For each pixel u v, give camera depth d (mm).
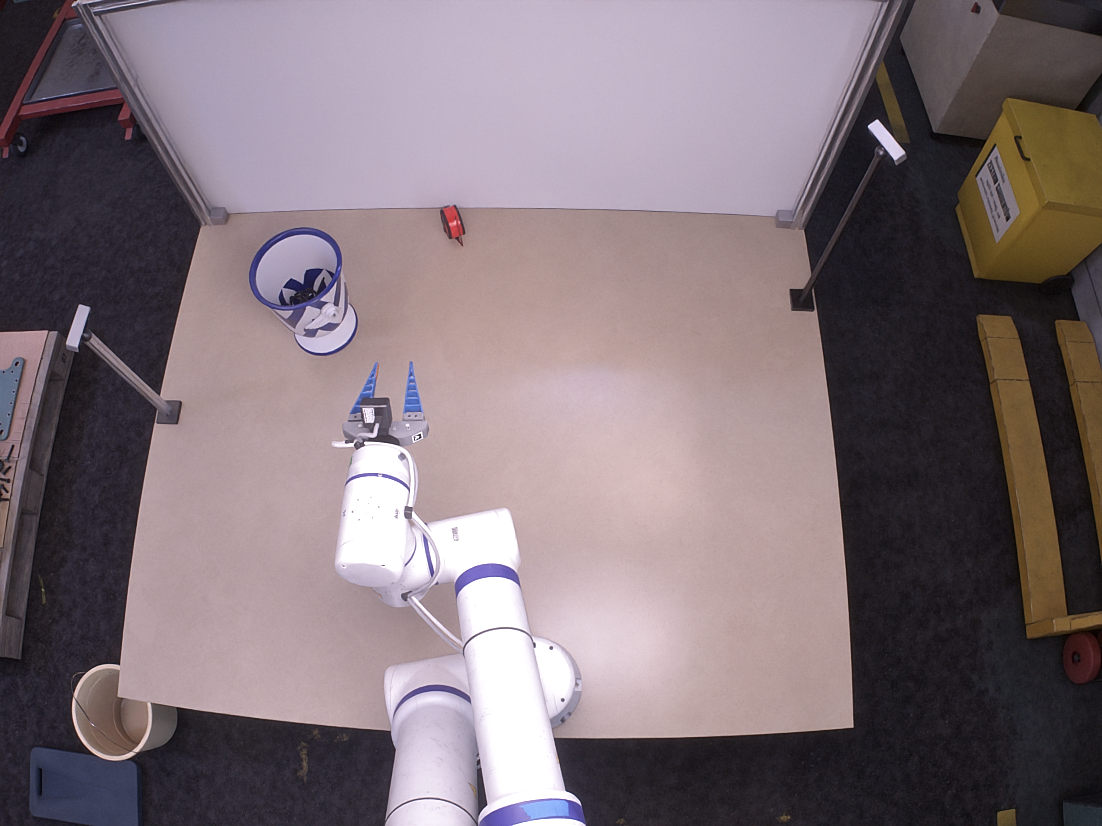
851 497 2461
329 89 1603
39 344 2499
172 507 1711
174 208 2898
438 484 1741
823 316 2715
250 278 1622
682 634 1617
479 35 1471
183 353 1863
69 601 2296
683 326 1895
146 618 1609
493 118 1705
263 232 2000
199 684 1557
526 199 1990
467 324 1893
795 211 1973
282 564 1666
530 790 845
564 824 815
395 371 1845
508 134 1756
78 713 1931
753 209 2000
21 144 2999
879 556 2385
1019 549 2333
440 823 890
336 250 1647
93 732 1955
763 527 1706
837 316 2716
